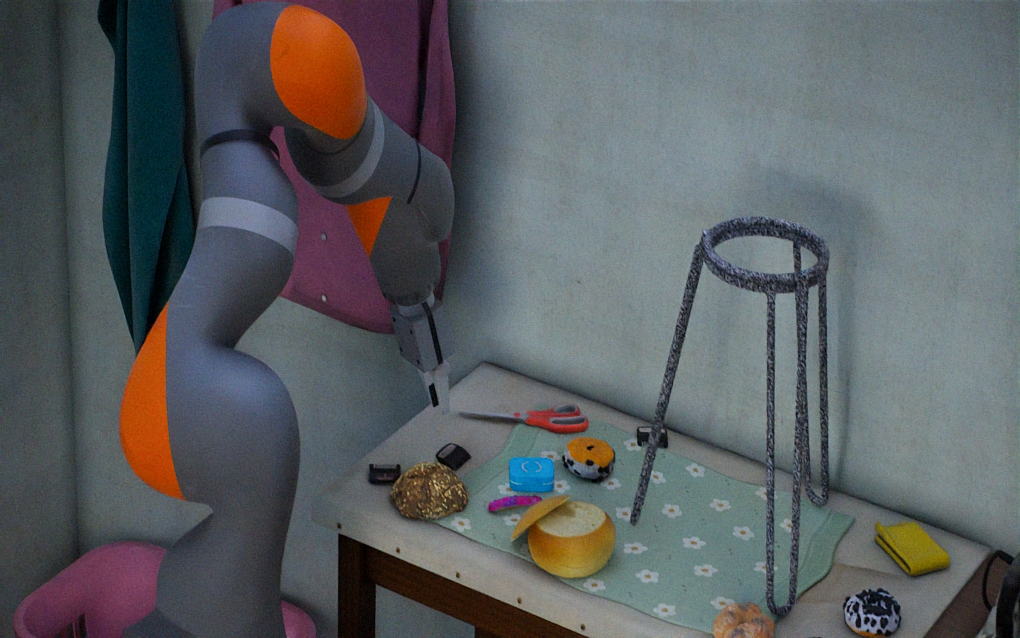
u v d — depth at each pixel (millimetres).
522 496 3849
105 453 4832
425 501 3820
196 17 4372
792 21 3760
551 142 4059
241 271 3314
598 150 4016
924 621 3668
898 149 3733
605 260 4075
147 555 4769
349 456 4502
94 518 4906
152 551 4762
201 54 3418
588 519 3723
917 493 3900
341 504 3851
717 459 4016
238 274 3314
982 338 3757
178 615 3367
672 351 3684
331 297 4329
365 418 4454
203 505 4736
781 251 3894
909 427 3871
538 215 4117
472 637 4481
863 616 3609
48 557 4874
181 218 4454
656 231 4005
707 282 3984
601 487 3923
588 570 3695
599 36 3948
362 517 3826
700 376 4047
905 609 3686
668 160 3952
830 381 3920
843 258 3840
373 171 3589
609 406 4162
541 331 4188
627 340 4101
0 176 4500
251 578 3346
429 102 4078
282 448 3290
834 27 3726
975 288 3737
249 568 3337
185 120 4362
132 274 4476
